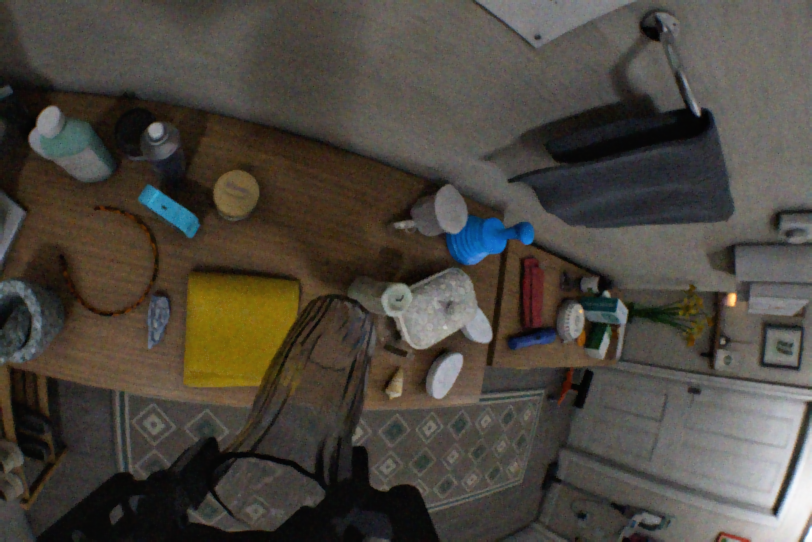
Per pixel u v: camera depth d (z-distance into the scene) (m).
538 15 0.172
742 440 1.054
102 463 0.884
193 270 0.394
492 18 0.193
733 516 0.860
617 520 1.650
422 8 0.198
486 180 0.523
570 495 2.087
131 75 0.278
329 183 0.481
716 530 0.933
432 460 1.638
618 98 0.234
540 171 0.286
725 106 0.159
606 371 2.171
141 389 0.360
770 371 0.951
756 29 0.062
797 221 0.204
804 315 0.752
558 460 2.279
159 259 0.371
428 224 0.518
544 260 0.837
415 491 0.100
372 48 0.257
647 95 0.210
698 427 1.393
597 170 0.260
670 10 0.109
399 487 0.103
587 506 1.919
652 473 1.597
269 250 0.444
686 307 0.787
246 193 0.376
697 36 0.114
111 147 0.323
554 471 2.235
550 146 0.287
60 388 0.816
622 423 1.942
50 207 0.284
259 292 0.407
